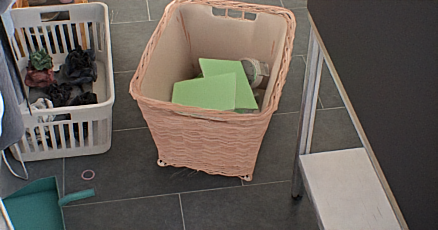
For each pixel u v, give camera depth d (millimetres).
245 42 2635
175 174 2453
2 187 2407
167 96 2486
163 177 2443
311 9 1829
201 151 2373
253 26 2594
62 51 2942
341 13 1593
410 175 1307
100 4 2730
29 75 2705
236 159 2366
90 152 2501
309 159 2200
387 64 1356
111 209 2340
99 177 2441
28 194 2378
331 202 2077
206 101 2415
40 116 2469
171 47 2532
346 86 1616
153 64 2385
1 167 2472
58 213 2322
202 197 2379
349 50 1567
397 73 1312
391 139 1379
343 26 1589
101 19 2767
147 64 2351
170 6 2583
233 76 2455
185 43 2656
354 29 1519
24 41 2857
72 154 2494
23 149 2529
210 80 2476
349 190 2110
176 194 2388
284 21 2534
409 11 1229
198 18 2623
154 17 3122
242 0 3222
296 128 2622
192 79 2741
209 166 2426
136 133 2597
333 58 1689
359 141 2576
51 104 2566
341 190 2110
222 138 2274
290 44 2407
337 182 2133
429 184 1229
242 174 2416
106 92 2751
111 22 3092
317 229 2286
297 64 2892
